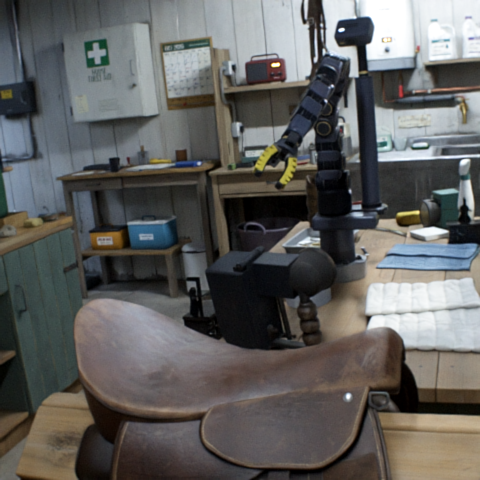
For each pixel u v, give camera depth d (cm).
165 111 468.1
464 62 397.6
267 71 417.0
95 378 87.3
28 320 277.2
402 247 213.8
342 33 173.0
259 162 137.0
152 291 480.9
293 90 436.9
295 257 133.7
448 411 126.3
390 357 82.3
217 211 415.4
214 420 83.5
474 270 185.1
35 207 522.4
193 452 82.1
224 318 141.3
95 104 459.0
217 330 152.3
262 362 90.9
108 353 91.7
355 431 77.4
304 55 428.8
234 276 134.1
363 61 179.4
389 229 241.5
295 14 423.8
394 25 382.0
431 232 226.5
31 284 279.9
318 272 129.8
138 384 88.5
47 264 291.3
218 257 483.9
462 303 153.9
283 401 83.9
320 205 186.7
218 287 138.1
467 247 204.5
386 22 383.0
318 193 186.5
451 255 198.5
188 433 83.8
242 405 84.8
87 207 507.2
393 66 388.5
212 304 155.6
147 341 97.8
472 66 399.0
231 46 441.9
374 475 74.3
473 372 122.5
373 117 182.3
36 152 509.1
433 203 237.7
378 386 81.1
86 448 88.2
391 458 83.9
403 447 84.4
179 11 446.5
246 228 417.5
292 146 138.7
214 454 81.4
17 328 269.9
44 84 492.2
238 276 133.5
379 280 185.2
